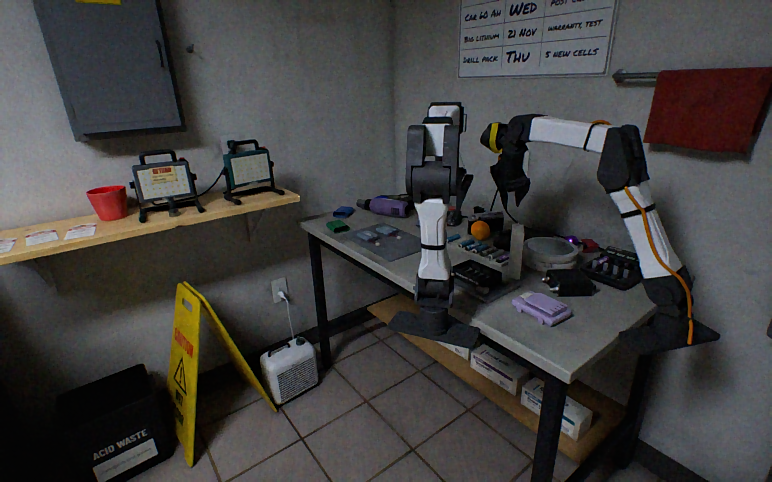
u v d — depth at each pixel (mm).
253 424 1618
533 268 1169
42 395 1420
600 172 840
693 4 989
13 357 1340
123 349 1541
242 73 1528
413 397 1728
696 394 1201
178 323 1493
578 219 1365
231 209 1364
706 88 962
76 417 1444
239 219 1676
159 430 1428
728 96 933
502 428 1563
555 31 1269
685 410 1238
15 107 1179
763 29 903
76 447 1269
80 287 1400
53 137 1248
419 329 894
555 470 1391
